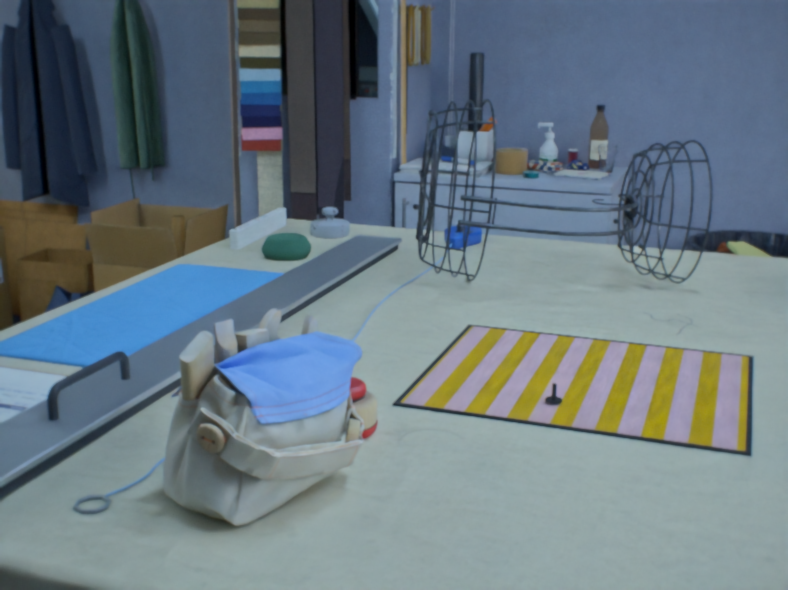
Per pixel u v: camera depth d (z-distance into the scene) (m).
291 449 0.788
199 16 3.675
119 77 3.735
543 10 3.244
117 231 3.212
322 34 3.025
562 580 0.726
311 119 3.109
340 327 1.322
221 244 1.797
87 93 3.927
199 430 0.772
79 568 0.739
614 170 3.186
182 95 3.783
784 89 3.057
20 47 3.834
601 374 1.142
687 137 3.191
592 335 1.292
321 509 0.831
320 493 0.859
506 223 3.025
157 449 0.944
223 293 1.467
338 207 3.156
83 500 0.839
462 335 1.280
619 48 3.193
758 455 0.939
